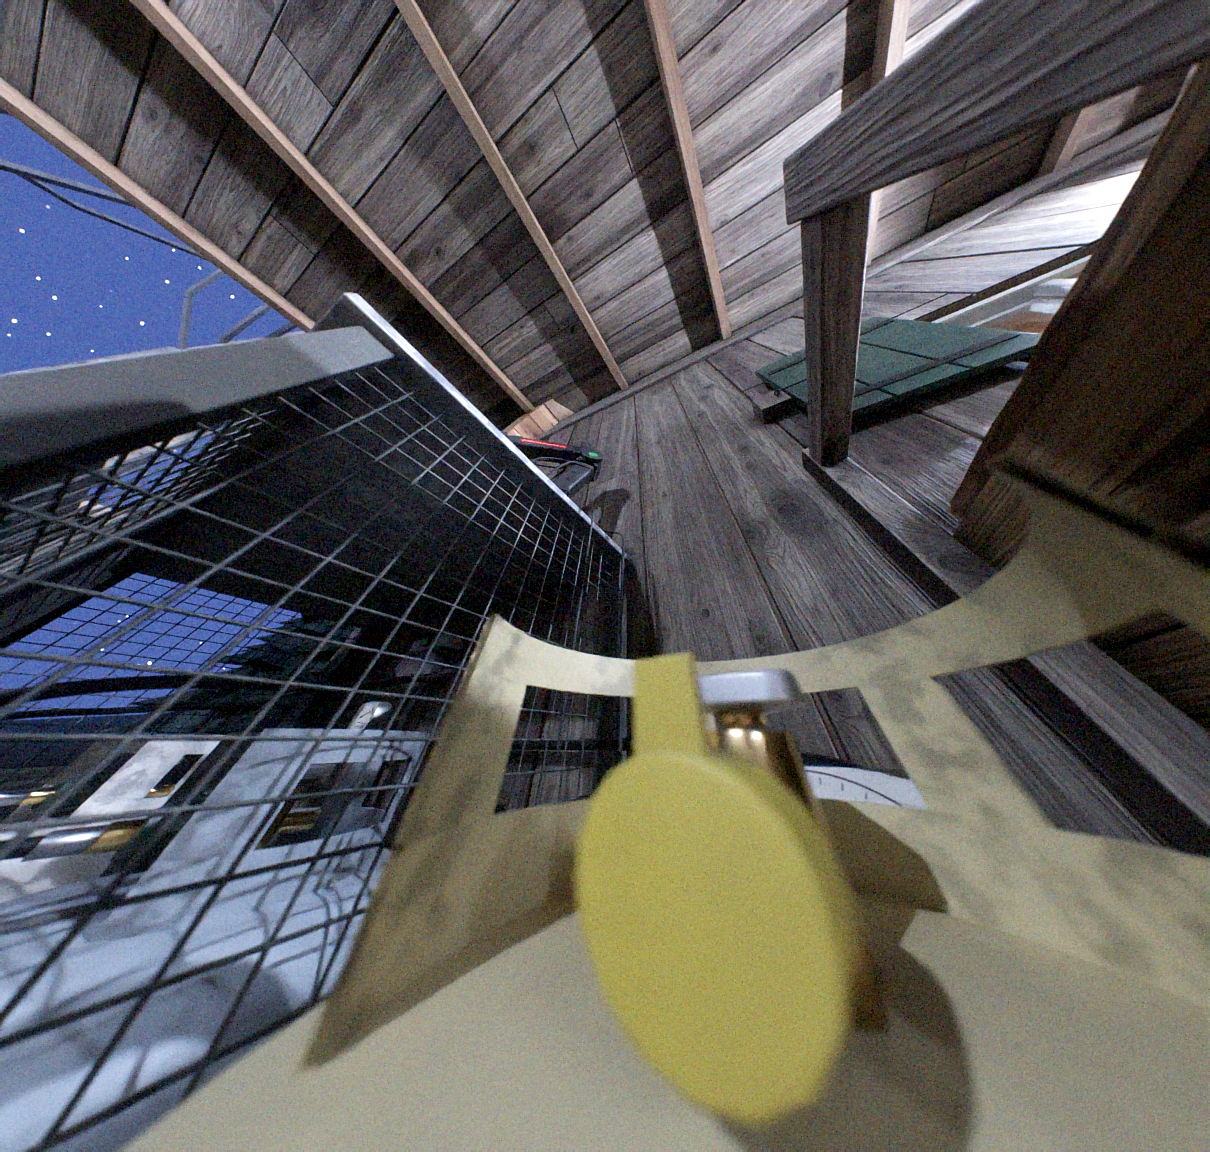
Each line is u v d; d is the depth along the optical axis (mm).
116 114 910
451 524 488
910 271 1014
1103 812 203
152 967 149
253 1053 61
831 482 428
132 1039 133
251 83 875
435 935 82
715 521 581
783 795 52
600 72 883
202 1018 144
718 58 872
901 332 670
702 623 440
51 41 810
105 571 531
